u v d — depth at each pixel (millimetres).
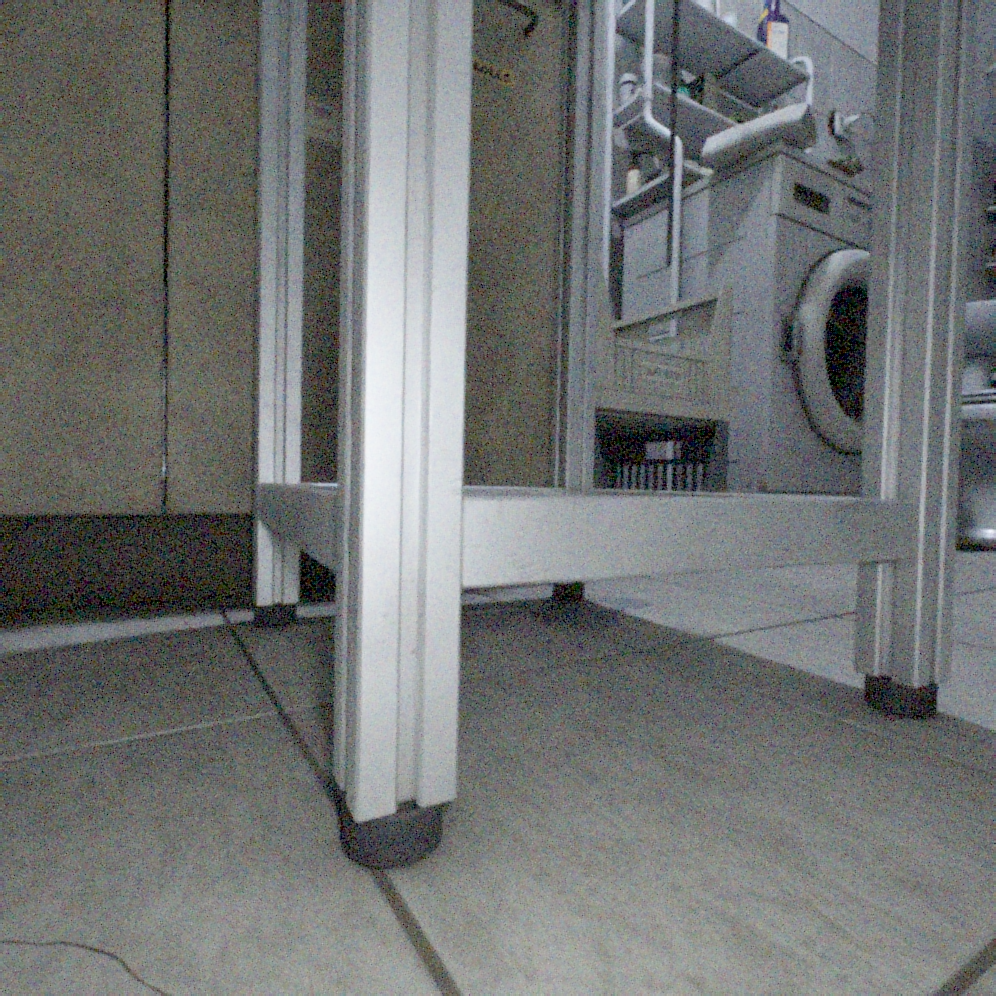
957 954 186
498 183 816
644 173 1731
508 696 402
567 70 728
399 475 215
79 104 574
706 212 1352
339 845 235
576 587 730
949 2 361
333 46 696
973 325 2148
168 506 624
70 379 577
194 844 234
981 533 1653
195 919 194
